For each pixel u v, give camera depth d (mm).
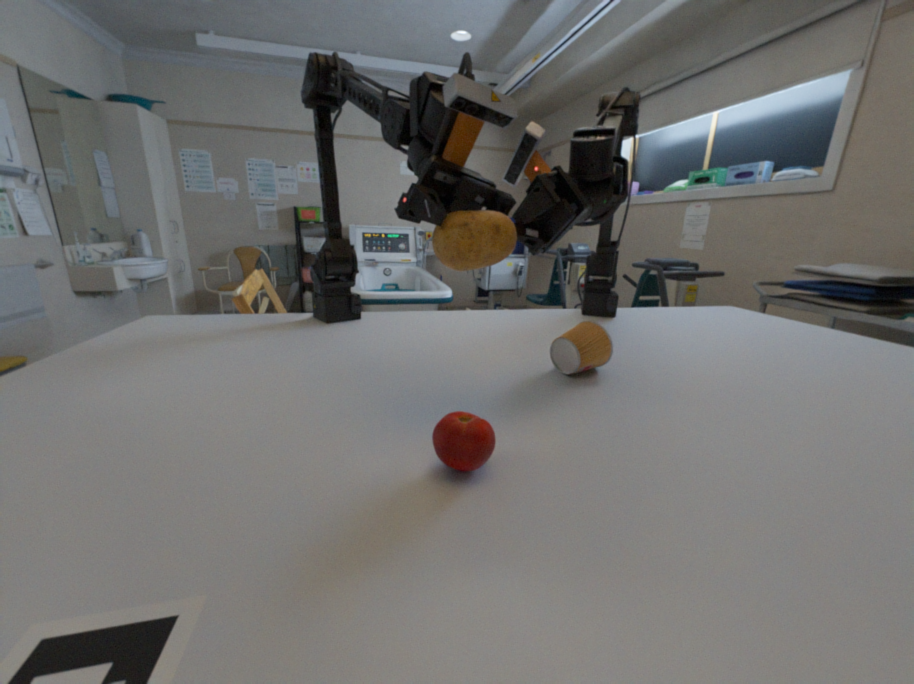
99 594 264
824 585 288
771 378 706
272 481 383
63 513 334
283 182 4445
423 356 763
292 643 237
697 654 238
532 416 533
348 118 4422
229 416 507
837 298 1650
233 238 4484
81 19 3214
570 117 4253
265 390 588
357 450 440
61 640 234
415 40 3447
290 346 797
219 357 721
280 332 895
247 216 4456
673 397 610
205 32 3427
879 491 398
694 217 2734
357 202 4691
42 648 230
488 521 340
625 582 285
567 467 421
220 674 220
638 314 1218
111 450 425
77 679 215
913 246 1660
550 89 3842
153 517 333
